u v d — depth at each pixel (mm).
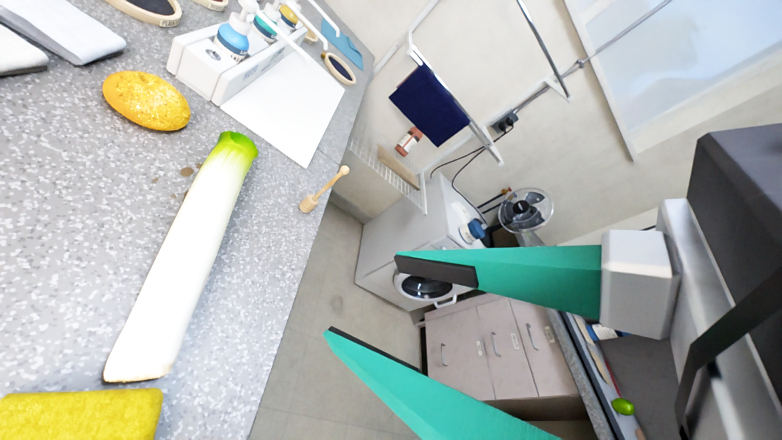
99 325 193
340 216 1830
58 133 232
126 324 186
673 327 54
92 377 179
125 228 232
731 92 1230
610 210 1699
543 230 1886
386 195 1767
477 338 1423
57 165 221
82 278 199
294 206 386
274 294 299
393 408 58
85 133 246
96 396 160
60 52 260
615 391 1120
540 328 1222
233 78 355
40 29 244
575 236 1903
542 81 1161
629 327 60
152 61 336
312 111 542
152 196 260
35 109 229
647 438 1110
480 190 1669
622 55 1199
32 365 165
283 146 425
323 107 583
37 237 193
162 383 201
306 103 541
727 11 1062
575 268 61
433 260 89
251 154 334
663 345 1217
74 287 194
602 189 1585
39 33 252
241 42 367
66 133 236
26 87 232
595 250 64
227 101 387
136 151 270
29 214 196
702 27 1104
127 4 336
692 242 56
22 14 238
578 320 1296
